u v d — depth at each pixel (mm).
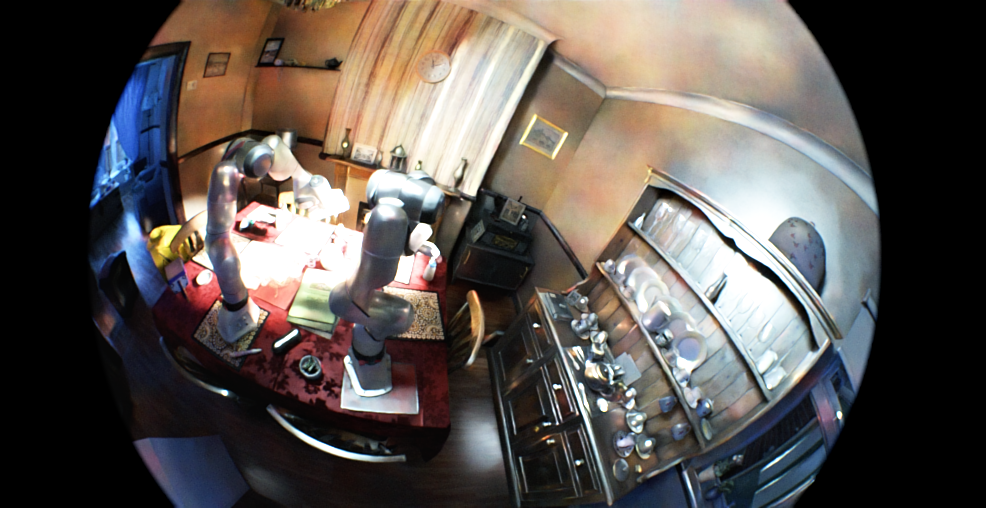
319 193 781
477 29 1156
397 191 516
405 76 1327
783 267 324
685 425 548
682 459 470
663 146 1166
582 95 1834
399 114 1507
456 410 1400
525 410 1222
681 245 968
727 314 631
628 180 1471
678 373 703
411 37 1131
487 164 1863
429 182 632
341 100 1328
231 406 589
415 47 1191
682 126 998
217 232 379
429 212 540
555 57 1566
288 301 760
